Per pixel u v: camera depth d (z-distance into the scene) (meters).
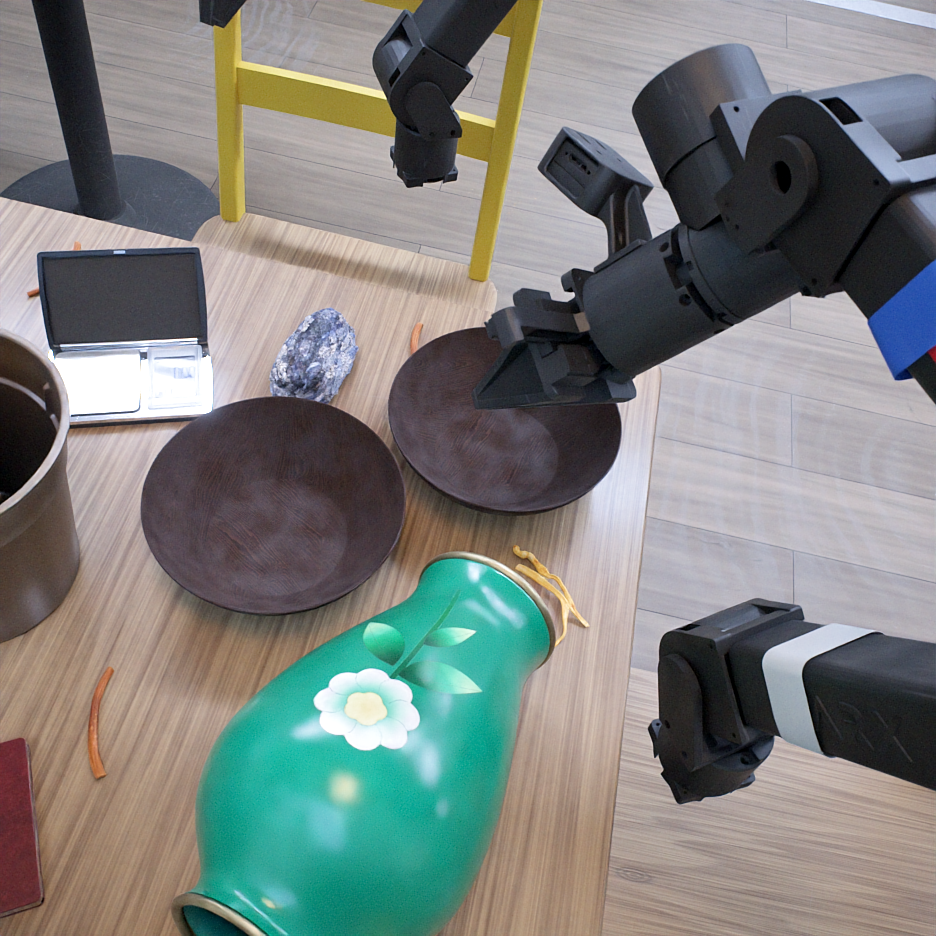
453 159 0.972
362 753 0.475
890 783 0.979
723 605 1.610
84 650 0.652
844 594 1.652
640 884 0.893
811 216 0.390
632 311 0.484
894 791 0.975
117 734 0.622
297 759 0.473
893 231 0.360
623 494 0.782
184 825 0.595
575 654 0.694
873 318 0.378
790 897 0.902
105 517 0.714
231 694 0.647
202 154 2.123
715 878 0.904
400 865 0.465
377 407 0.805
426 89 0.874
